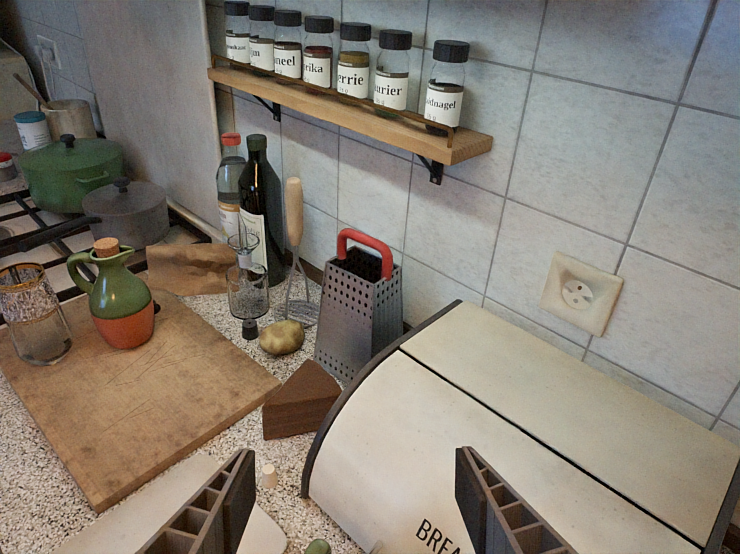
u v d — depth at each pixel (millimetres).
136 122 1182
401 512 495
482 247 674
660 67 455
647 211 510
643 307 550
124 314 710
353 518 534
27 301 649
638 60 465
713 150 450
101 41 1157
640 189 507
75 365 723
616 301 569
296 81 689
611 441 498
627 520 433
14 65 1631
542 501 452
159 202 1022
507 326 642
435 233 724
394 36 578
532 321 661
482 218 657
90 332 784
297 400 632
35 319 664
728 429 532
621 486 455
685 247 497
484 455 490
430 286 771
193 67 915
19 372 705
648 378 576
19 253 1071
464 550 456
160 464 601
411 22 622
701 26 422
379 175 759
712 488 458
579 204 558
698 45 429
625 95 484
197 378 717
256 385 712
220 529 125
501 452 489
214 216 1074
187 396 688
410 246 769
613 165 517
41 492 578
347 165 801
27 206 1163
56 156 1116
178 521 119
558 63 517
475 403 535
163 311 838
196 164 1045
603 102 501
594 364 620
